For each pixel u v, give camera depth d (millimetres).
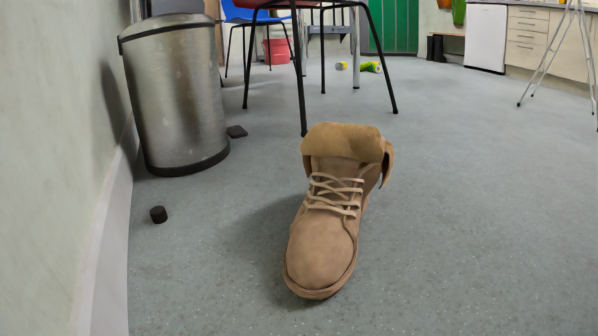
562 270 276
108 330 212
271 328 281
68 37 307
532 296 256
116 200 420
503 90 1605
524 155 634
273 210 493
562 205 410
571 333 191
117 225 384
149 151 611
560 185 476
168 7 1728
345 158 341
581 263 274
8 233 127
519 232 369
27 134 181
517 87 1806
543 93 1662
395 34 3805
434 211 454
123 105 768
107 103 547
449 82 1756
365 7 879
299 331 276
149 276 350
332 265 303
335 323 282
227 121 1015
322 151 343
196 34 529
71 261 216
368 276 342
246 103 1158
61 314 161
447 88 1528
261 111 1109
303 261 307
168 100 548
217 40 3989
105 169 442
